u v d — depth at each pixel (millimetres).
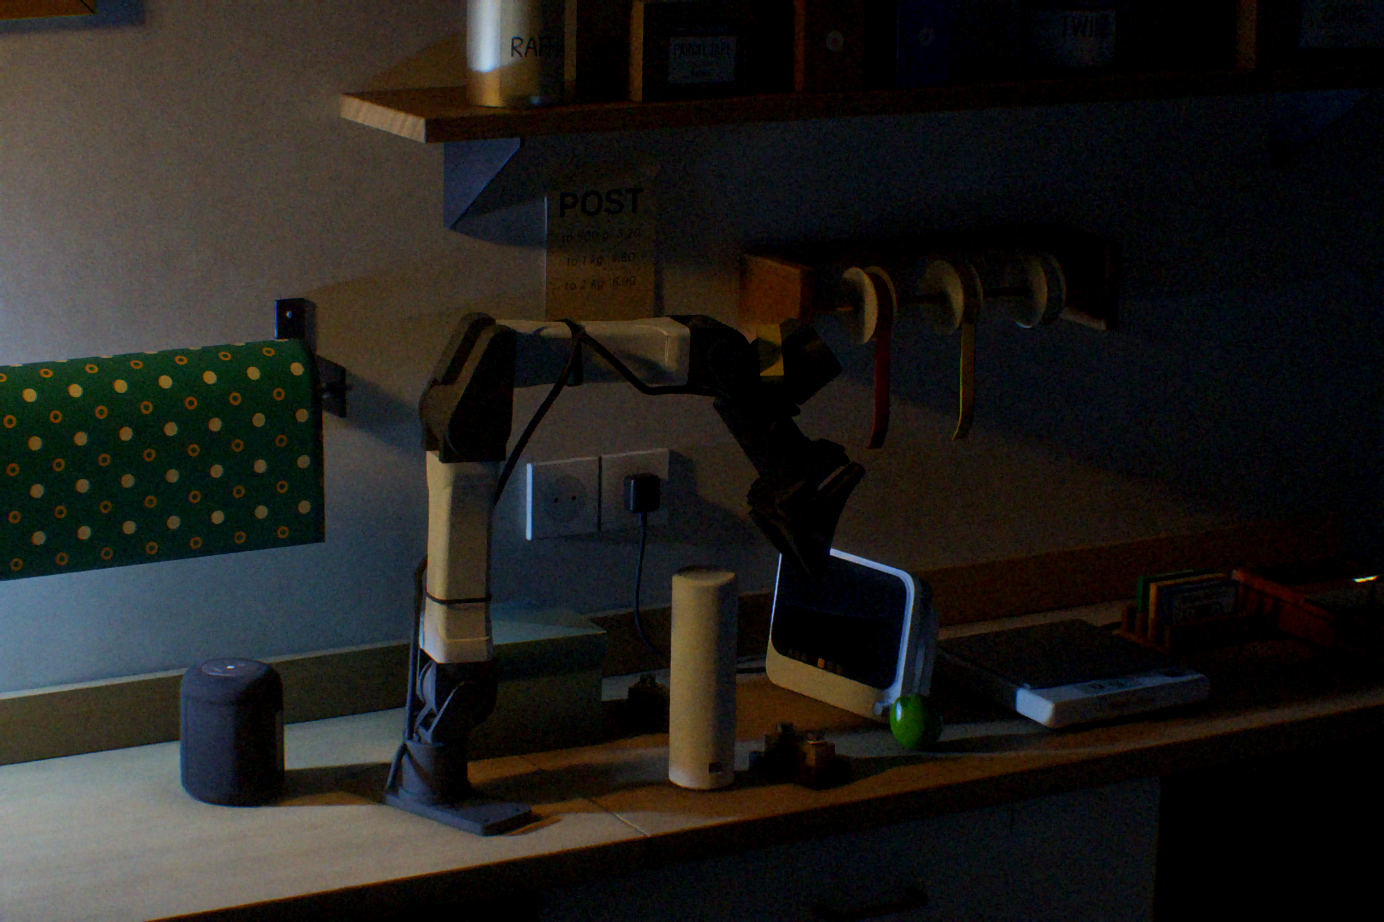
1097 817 3539
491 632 3263
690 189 3667
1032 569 3978
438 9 3475
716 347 3270
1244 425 4122
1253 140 4037
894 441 3869
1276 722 3604
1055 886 3530
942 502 3921
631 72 3403
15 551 3187
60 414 3189
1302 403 4161
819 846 3368
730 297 3721
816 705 3635
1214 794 4189
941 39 3553
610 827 3254
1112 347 3996
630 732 3535
